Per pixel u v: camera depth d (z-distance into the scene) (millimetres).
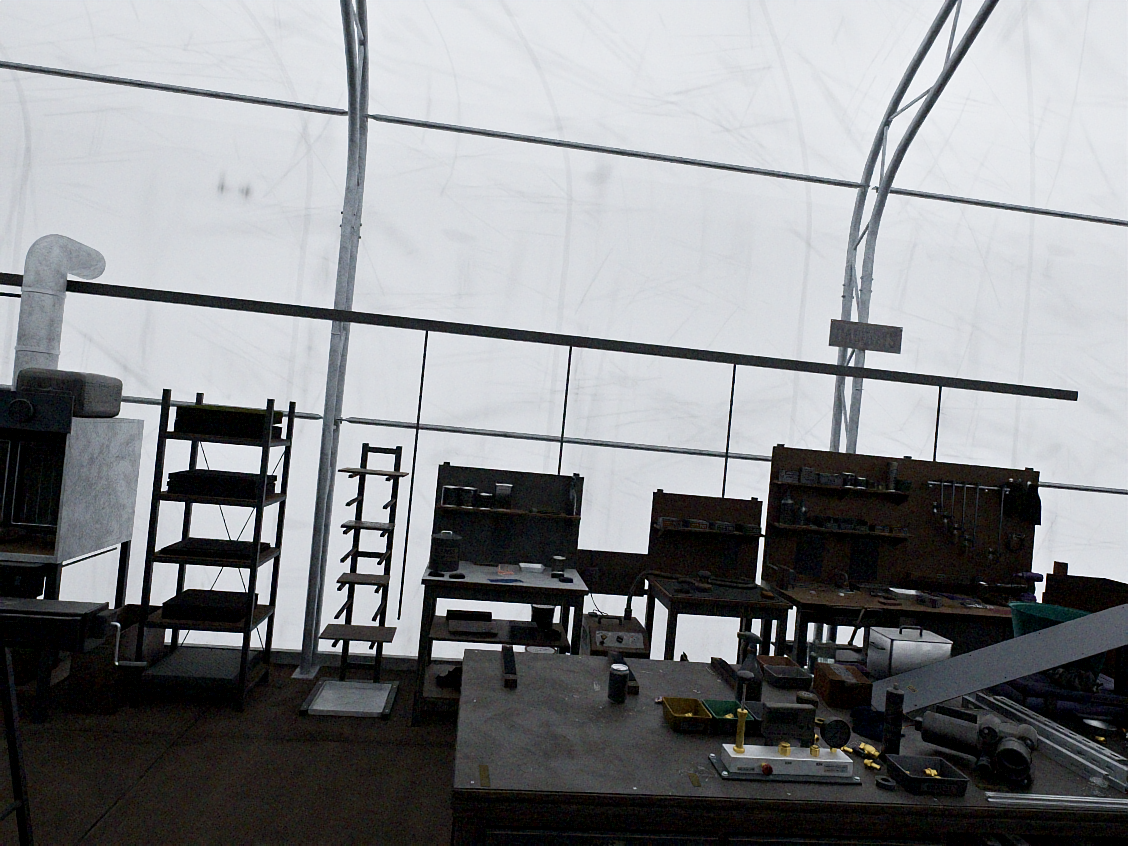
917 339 5596
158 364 4944
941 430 5618
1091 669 2737
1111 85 5016
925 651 2835
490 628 4470
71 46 4726
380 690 4654
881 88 5035
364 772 3587
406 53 4828
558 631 4452
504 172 5196
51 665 3817
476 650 2800
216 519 4980
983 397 5659
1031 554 5280
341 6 4187
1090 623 2638
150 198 4942
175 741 3734
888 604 4550
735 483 5418
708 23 4700
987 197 5544
